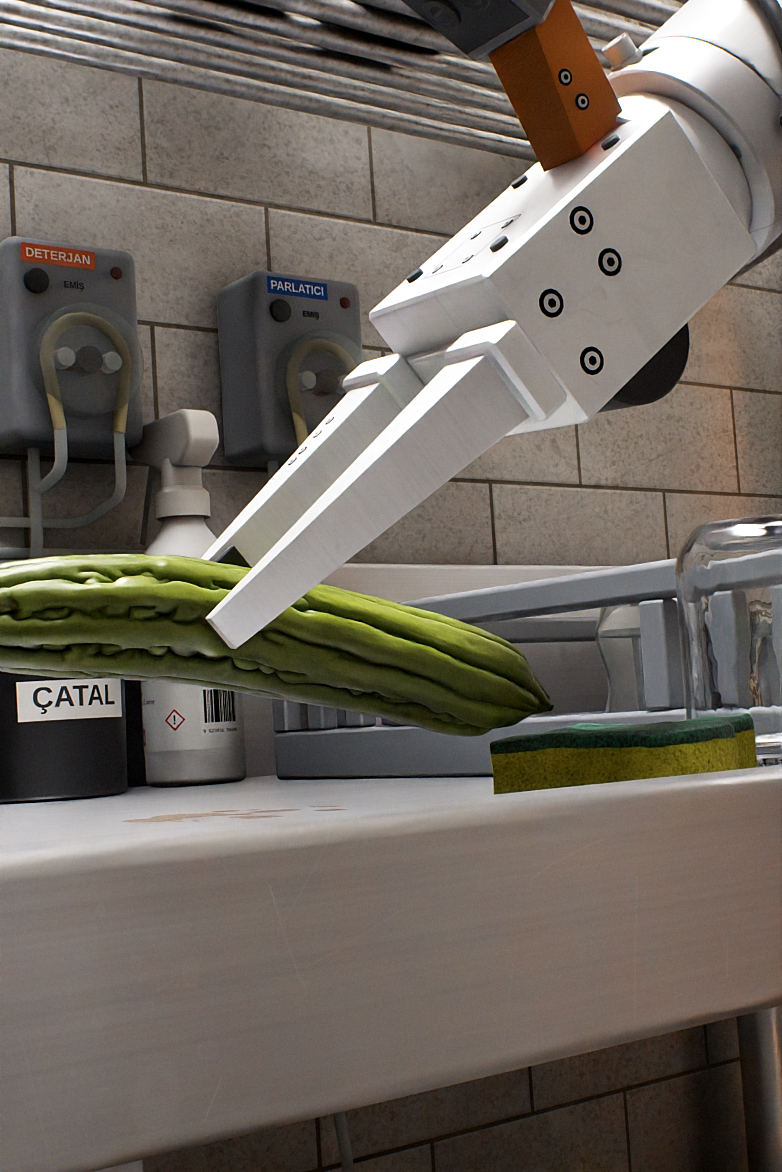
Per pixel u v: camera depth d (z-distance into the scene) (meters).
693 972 0.379
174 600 0.426
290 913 0.314
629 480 1.381
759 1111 1.310
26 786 0.879
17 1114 0.276
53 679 0.885
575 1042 0.355
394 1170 1.159
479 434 0.442
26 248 0.991
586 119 0.494
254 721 1.103
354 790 0.779
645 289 0.473
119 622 0.420
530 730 0.814
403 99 1.177
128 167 1.115
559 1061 1.264
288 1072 0.310
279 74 1.112
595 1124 1.279
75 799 0.890
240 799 0.759
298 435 1.087
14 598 0.412
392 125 1.215
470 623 0.856
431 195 1.280
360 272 1.228
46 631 0.413
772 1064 1.310
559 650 1.281
